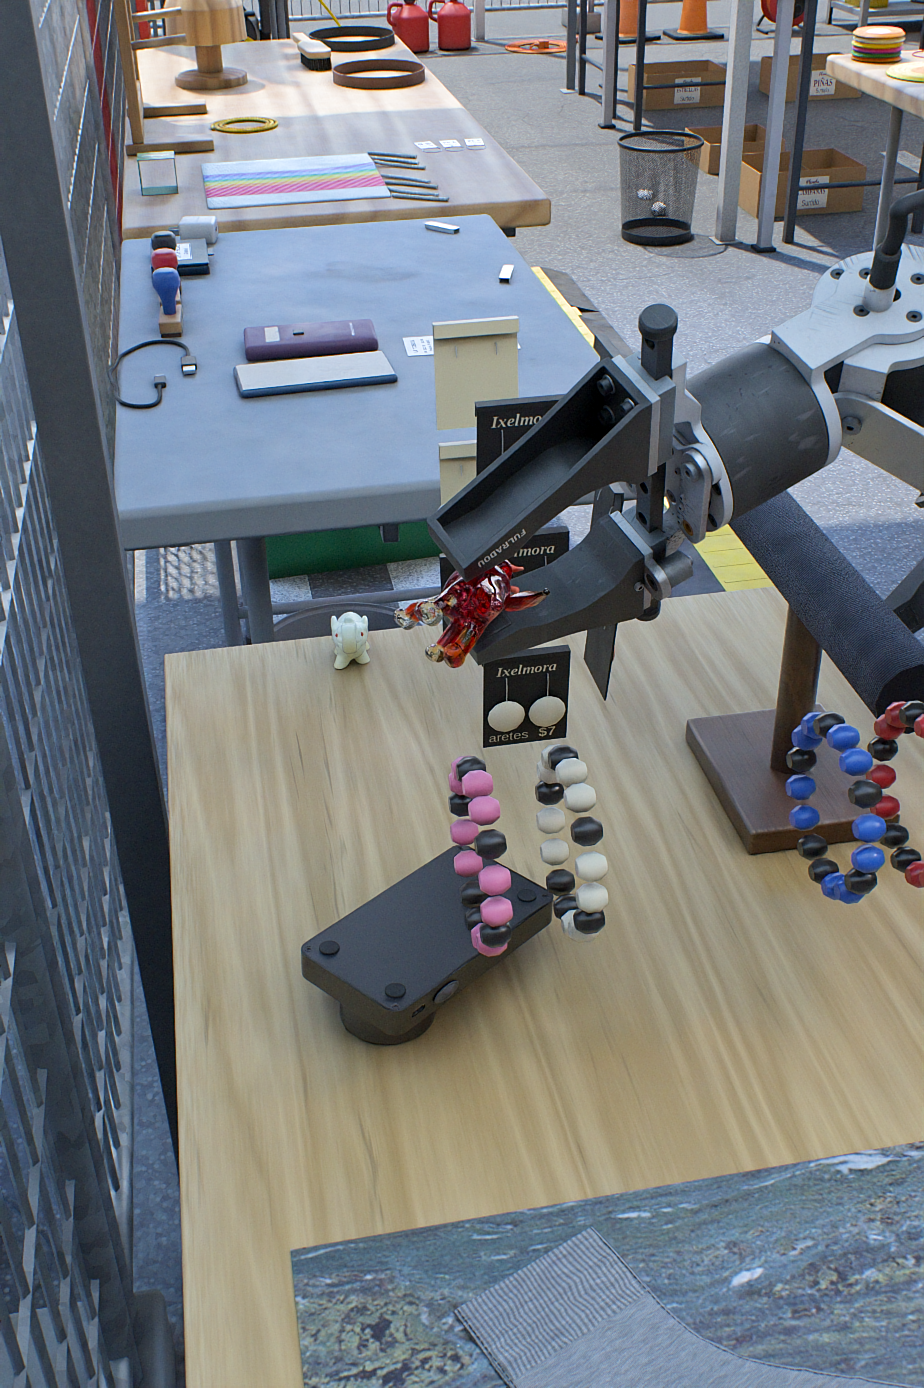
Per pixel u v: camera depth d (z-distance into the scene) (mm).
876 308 543
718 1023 723
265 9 6699
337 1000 703
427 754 922
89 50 2930
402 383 1466
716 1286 599
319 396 1441
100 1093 1329
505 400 740
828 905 795
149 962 1206
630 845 842
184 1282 607
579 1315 586
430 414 1396
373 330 1557
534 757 917
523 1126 671
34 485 1359
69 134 2315
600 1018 727
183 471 1296
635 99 5740
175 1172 1573
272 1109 683
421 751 925
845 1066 698
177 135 2454
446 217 1987
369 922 732
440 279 1753
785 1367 566
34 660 1229
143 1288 1455
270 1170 653
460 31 7392
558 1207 633
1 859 938
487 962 722
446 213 2044
